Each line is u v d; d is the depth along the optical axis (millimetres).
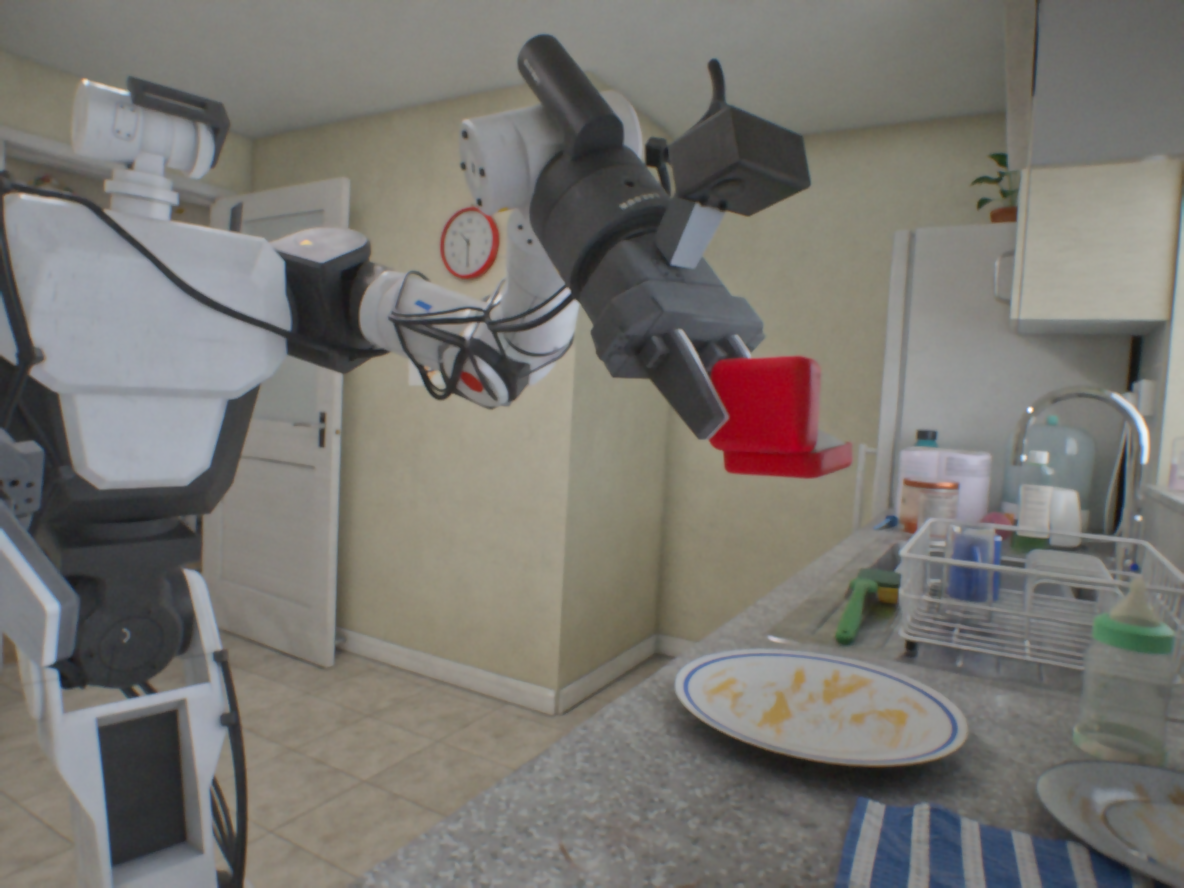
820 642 912
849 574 1304
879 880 445
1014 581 1528
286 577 3223
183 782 772
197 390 711
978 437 2199
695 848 477
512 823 494
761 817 517
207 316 702
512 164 494
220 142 728
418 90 2871
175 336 686
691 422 406
